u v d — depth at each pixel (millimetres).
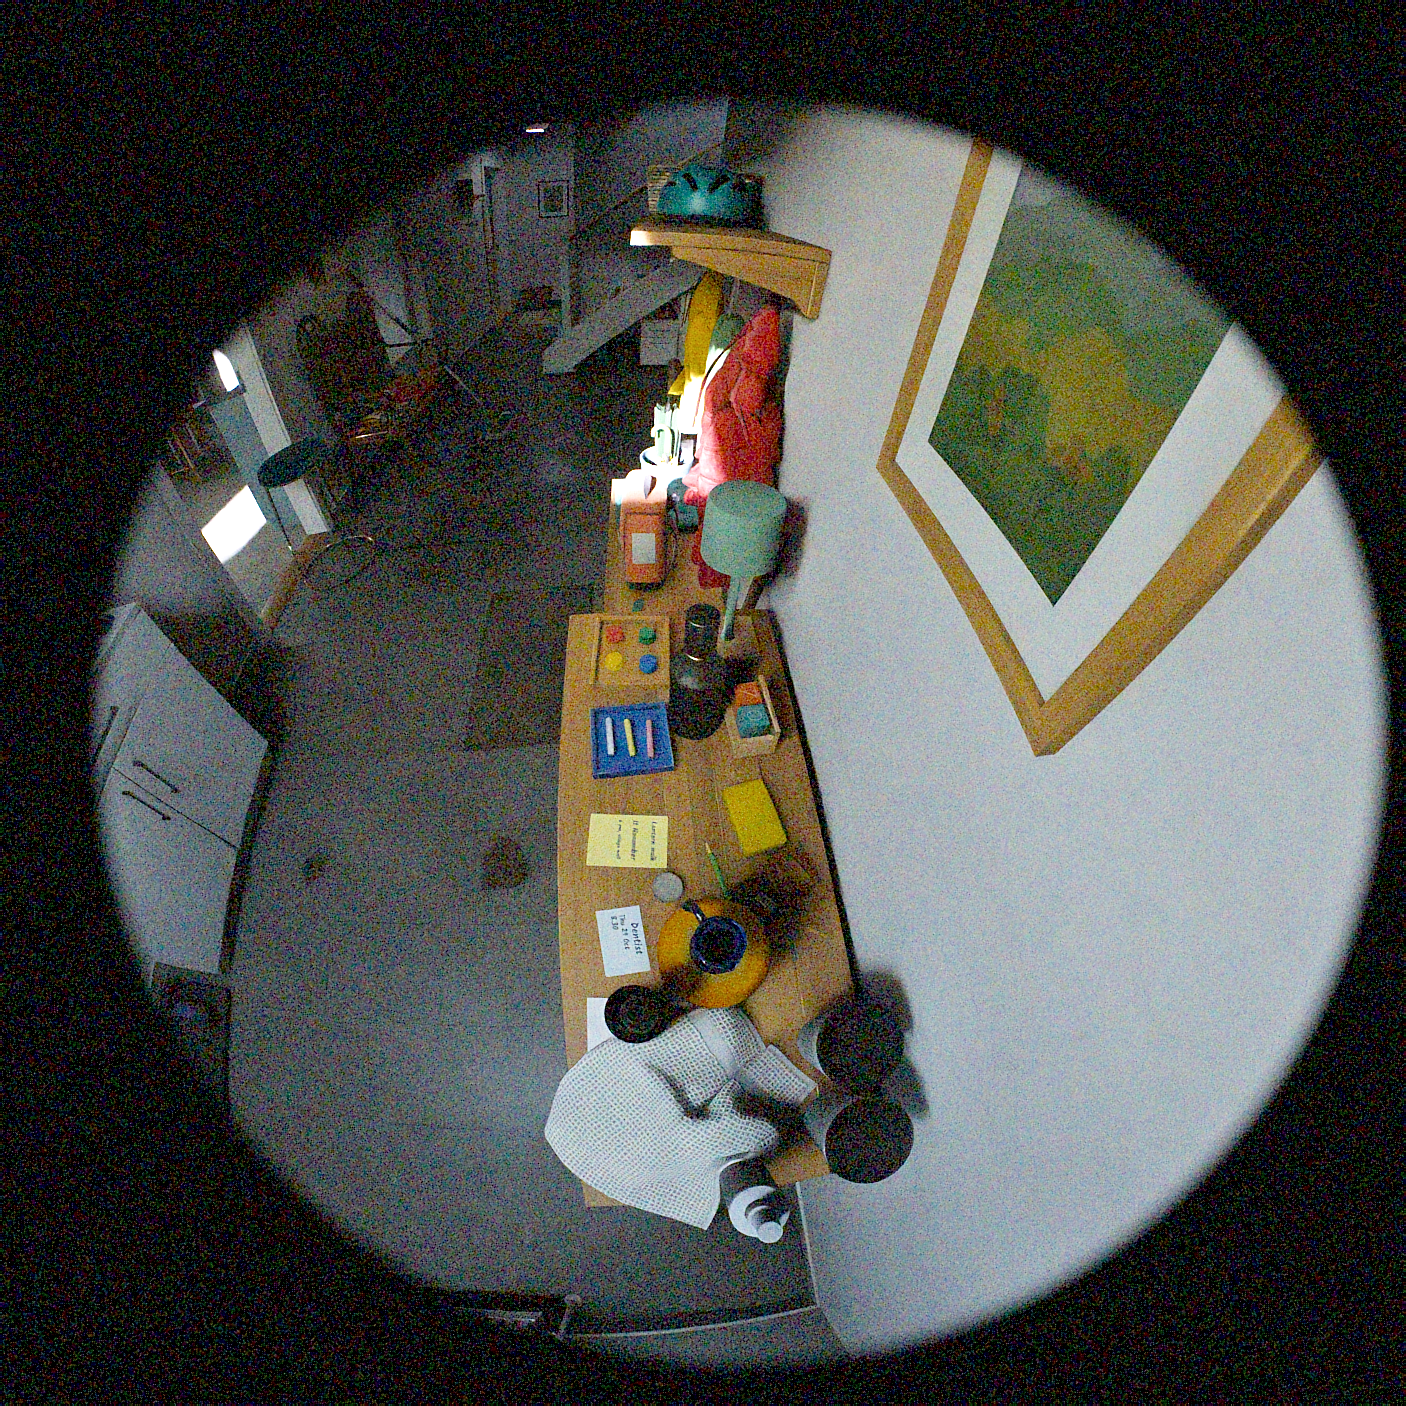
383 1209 780
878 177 338
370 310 1934
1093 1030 236
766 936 499
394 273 2279
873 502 512
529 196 3821
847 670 633
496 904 1329
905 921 501
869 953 594
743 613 909
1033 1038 290
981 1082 344
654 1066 475
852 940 651
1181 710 192
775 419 763
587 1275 796
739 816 669
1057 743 274
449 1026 1117
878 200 354
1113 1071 213
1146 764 216
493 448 2678
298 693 1593
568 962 561
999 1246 267
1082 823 264
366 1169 833
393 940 1211
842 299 495
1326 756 117
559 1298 741
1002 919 341
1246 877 153
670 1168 413
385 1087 979
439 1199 840
